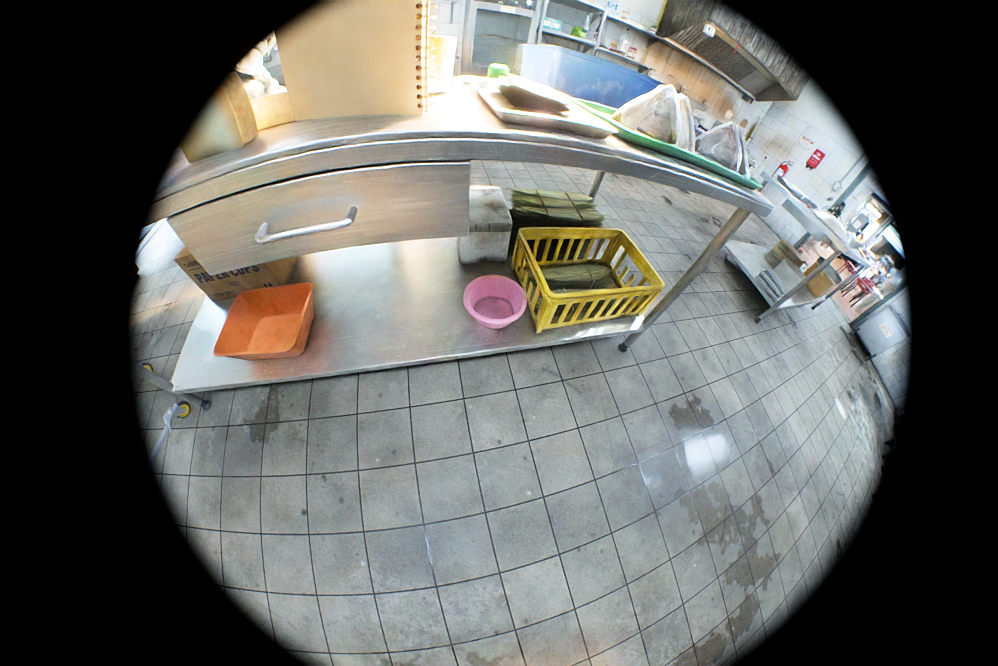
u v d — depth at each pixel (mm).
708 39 1534
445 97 363
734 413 1045
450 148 259
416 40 187
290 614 387
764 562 646
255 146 192
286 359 649
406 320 804
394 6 148
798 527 729
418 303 849
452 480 742
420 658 416
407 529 634
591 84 508
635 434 923
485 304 889
